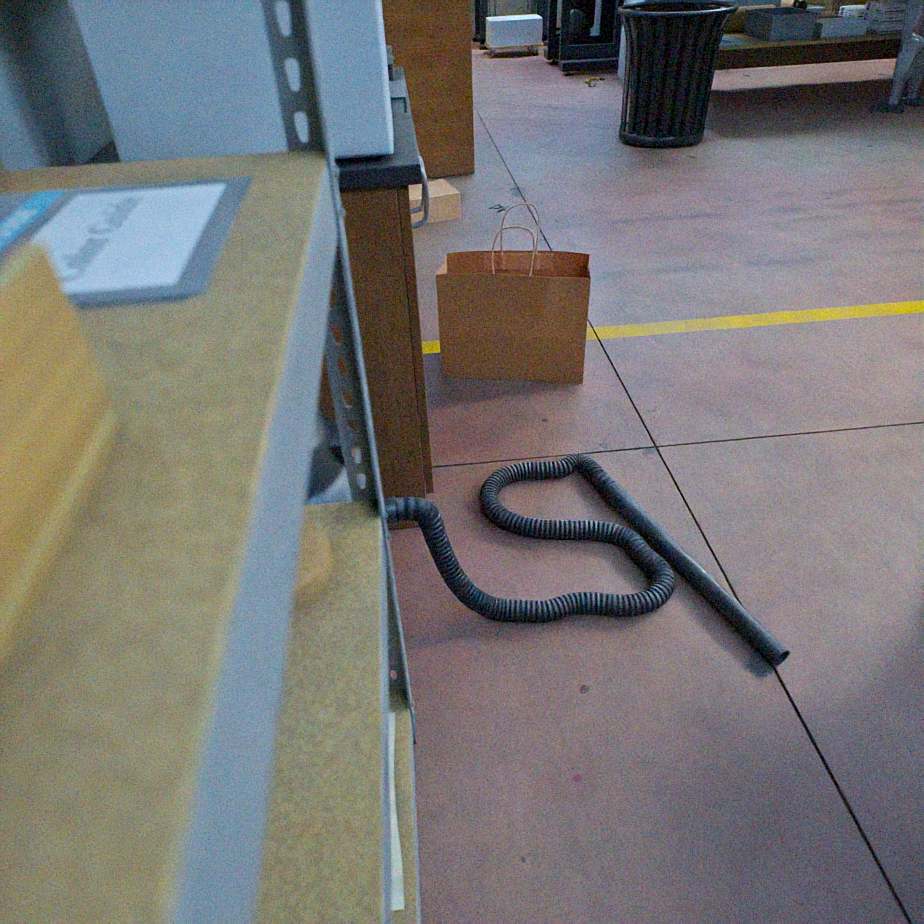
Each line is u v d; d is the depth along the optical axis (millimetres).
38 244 220
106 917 135
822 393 1870
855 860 961
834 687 1173
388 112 1030
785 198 3103
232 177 530
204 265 393
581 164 3654
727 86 5049
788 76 5240
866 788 1038
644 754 1094
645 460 1676
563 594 1358
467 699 1185
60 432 221
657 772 1071
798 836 989
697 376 1964
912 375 1921
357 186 1060
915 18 3943
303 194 494
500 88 5350
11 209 490
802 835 990
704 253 2654
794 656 1224
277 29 539
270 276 380
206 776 163
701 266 2559
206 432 265
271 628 239
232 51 962
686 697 1170
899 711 1133
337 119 1027
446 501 1589
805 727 1124
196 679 177
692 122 3839
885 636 1249
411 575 1414
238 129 1023
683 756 1089
